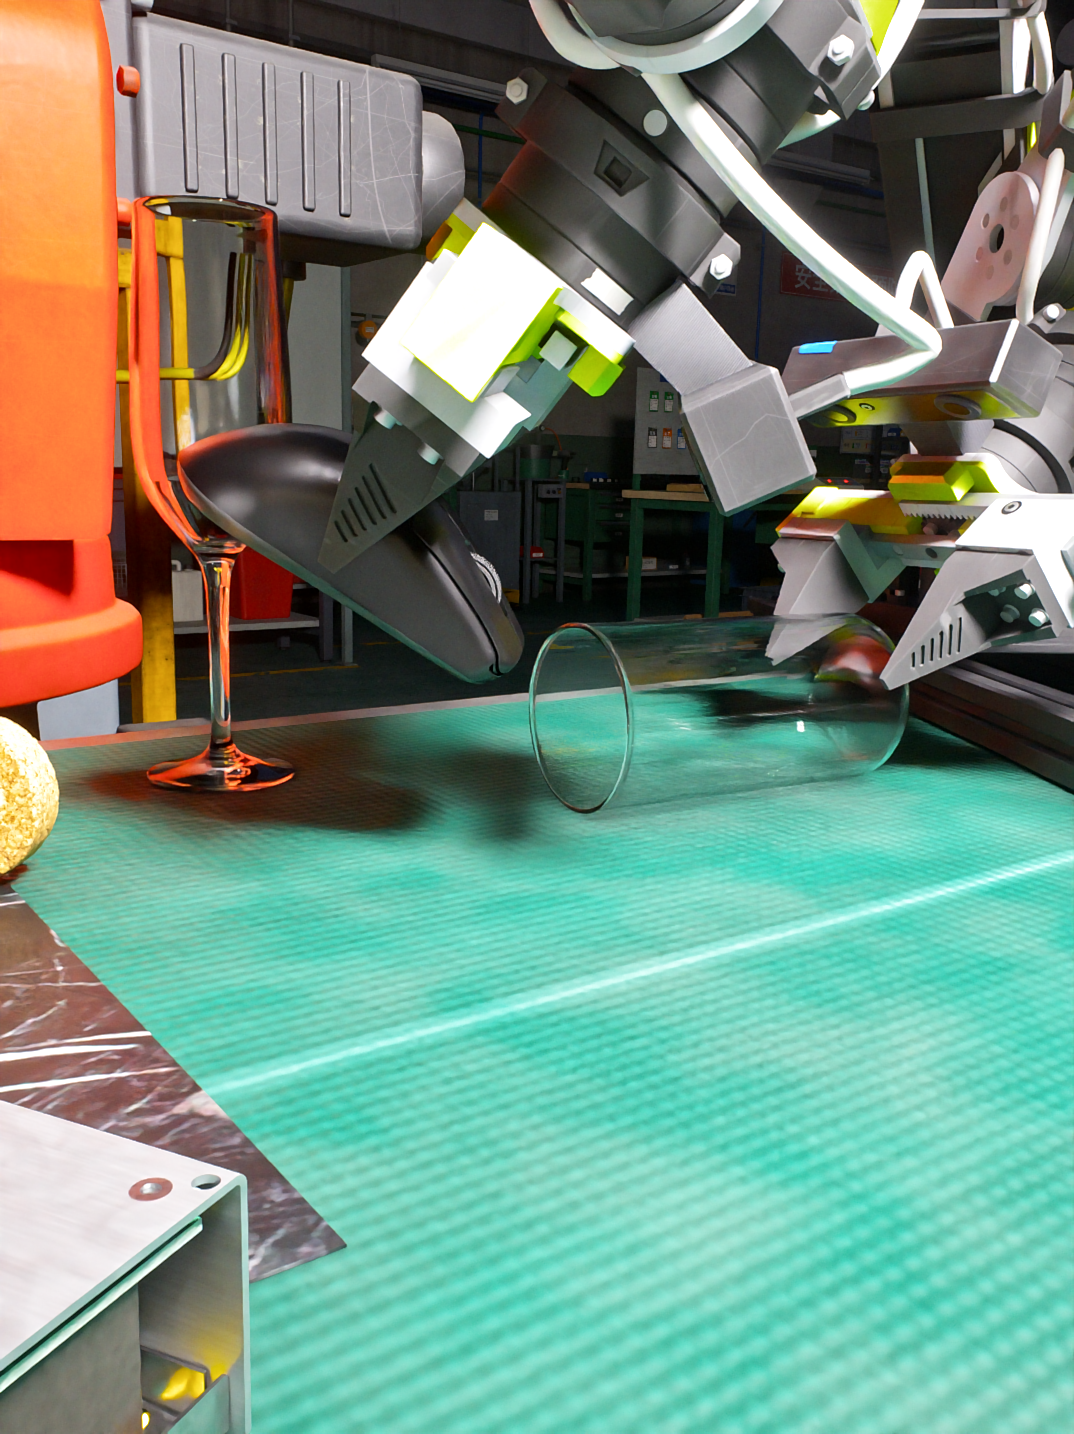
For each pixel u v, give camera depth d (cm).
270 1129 24.6
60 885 38.2
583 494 915.9
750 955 34.0
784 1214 22.2
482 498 871.3
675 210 33.7
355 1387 17.9
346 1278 20.2
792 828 46.3
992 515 50.5
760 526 696.9
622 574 946.6
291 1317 19.3
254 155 74.4
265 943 34.0
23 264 64.2
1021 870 42.1
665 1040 28.8
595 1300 19.8
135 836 43.3
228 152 73.2
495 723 63.8
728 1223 21.9
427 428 32.1
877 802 50.3
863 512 58.9
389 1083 26.5
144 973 31.8
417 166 80.6
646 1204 22.4
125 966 32.2
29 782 36.8
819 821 47.3
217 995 30.6
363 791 49.9
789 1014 30.4
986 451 53.5
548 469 906.3
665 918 36.6
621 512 929.3
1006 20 54.5
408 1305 19.6
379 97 78.3
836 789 52.2
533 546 929.8
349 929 35.1
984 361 47.0
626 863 41.6
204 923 35.3
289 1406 17.5
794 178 1040.3
